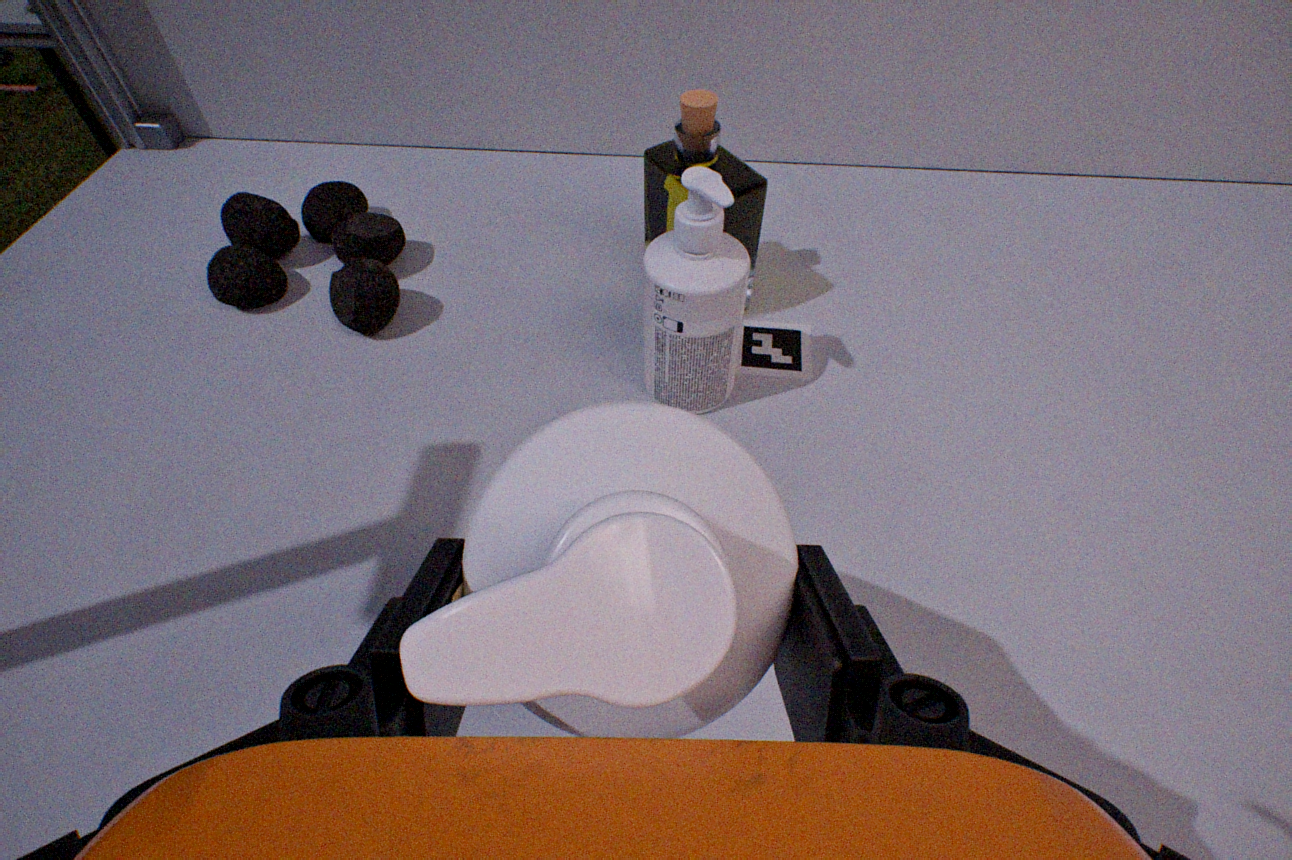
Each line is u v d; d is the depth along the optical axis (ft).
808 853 0.191
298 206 2.118
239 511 1.407
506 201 2.121
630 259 1.927
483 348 1.705
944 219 2.031
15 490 1.448
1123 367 1.635
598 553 0.253
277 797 0.206
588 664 0.246
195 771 0.216
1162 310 1.763
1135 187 2.127
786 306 1.791
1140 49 1.884
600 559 0.253
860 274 1.872
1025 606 1.254
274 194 2.163
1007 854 0.194
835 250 1.942
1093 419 1.534
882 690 0.329
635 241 1.981
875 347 1.690
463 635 0.245
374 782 0.212
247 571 1.319
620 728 0.406
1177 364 1.640
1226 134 2.032
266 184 2.201
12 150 7.670
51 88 8.646
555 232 2.014
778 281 1.857
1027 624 1.232
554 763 0.220
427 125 2.277
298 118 2.307
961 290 1.823
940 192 2.123
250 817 0.200
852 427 1.528
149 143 2.335
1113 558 1.313
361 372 1.657
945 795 0.212
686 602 0.255
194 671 1.197
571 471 0.414
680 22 1.954
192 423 1.560
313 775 0.214
